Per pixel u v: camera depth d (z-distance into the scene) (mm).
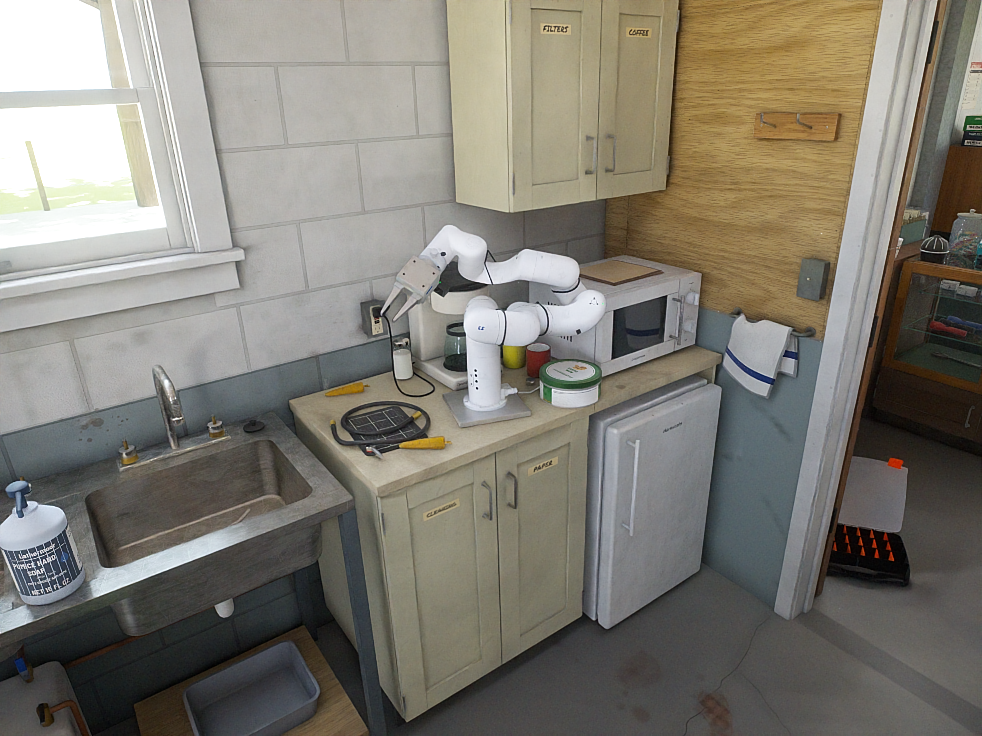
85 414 1654
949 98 3782
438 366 2072
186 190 1633
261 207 1756
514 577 1929
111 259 1595
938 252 3137
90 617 1817
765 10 1817
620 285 2044
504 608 1946
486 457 1710
